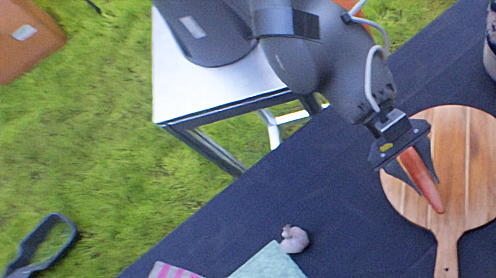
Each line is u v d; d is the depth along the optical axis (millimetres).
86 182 1666
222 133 1682
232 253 704
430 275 650
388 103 501
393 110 471
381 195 707
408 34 1727
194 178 1637
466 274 644
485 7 817
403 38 1746
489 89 752
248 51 804
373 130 517
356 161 735
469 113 721
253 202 733
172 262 712
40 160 1764
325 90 479
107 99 1830
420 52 800
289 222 711
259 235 710
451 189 677
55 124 1805
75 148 1750
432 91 766
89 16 1996
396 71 791
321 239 693
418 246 669
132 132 1729
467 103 748
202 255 710
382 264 666
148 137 1733
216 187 1602
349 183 722
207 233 723
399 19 1784
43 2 2067
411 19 1769
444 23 817
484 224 655
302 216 712
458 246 661
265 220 718
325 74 446
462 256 654
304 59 419
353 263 672
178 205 1596
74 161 1728
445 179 684
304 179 736
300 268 681
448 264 636
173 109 784
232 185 750
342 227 696
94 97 1841
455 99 754
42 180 1714
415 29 1747
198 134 885
